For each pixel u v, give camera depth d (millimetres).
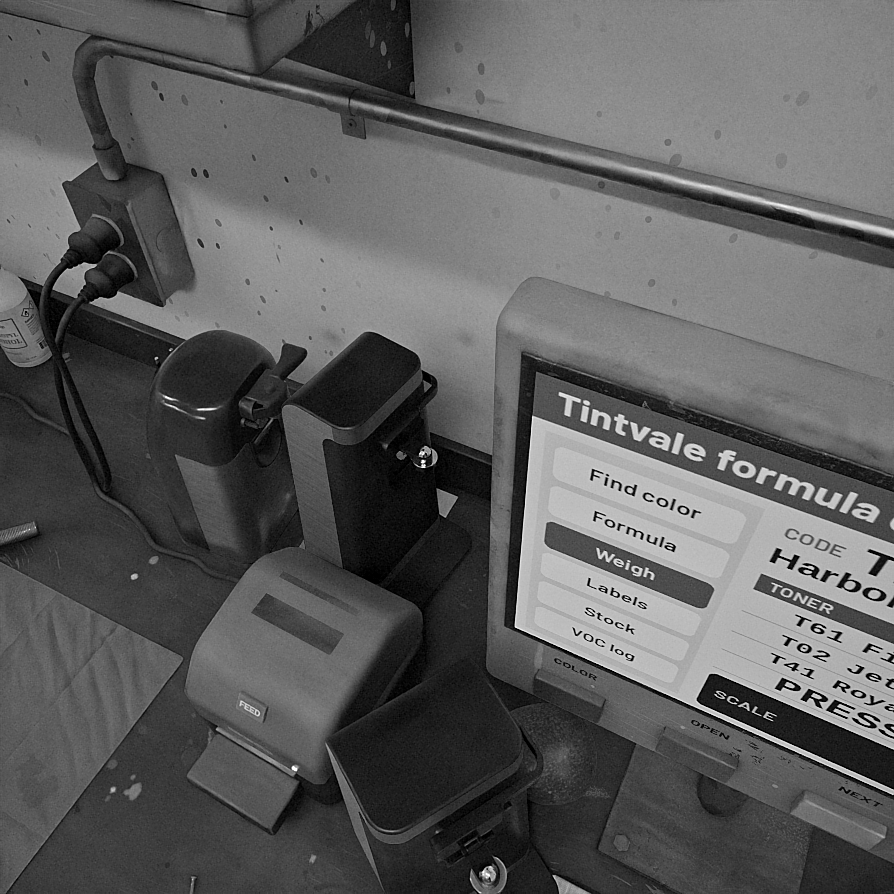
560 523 384
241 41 279
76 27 310
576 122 509
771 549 328
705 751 476
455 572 784
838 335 530
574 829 639
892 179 446
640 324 306
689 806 641
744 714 430
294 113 609
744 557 339
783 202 456
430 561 782
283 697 580
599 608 422
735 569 347
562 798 599
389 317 724
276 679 585
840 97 430
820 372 288
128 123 703
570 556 400
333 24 441
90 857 636
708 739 473
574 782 594
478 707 461
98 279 739
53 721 703
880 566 306
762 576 342
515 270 618
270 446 743
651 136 493
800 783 459
